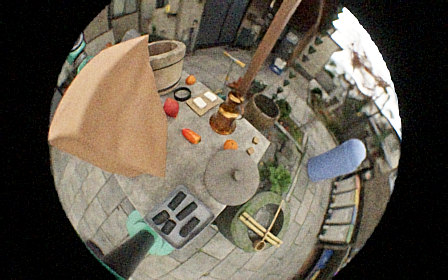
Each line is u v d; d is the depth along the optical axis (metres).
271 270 0.554
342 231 0.475
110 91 0.077
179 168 0.367
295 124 1.760
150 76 0.207
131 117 0.143
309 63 3.438
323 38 1.954
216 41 2.293
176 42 0.360
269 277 0.472
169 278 0.305
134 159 0.146
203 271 0.489
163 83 0.394
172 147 0.392
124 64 0.089
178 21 1.078
